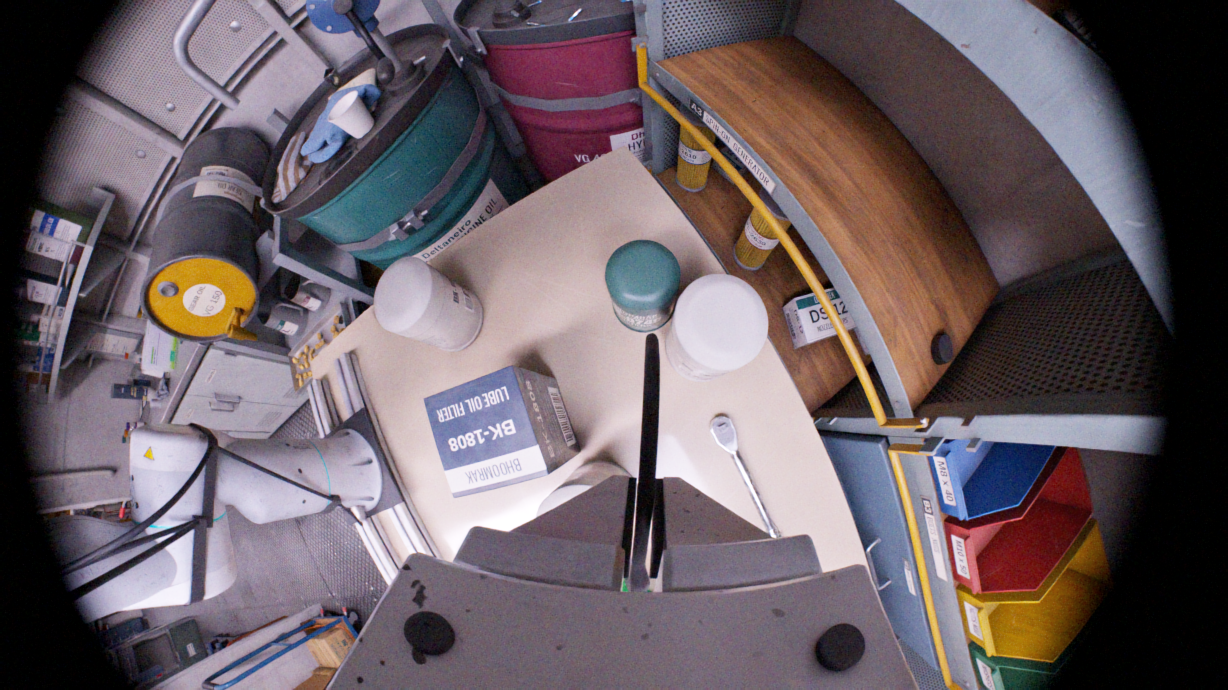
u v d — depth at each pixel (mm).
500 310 586
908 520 332
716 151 483
